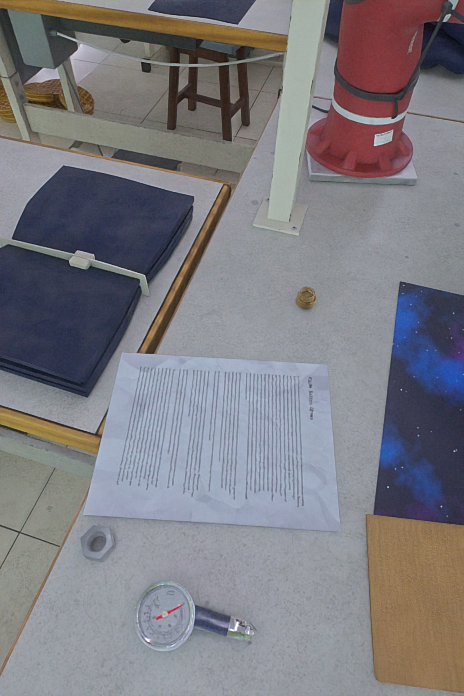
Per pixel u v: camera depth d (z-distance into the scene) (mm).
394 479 525
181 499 509
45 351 556
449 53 1074
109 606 447
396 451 545
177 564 471
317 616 446
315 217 798
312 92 616
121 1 1356
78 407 573
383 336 649
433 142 947
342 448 549
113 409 572
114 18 1331
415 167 893
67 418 564
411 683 414
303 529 494
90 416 566
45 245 686
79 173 766
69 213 708
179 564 471
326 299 687
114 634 434
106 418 564
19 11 1517
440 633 437
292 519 498
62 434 555
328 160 856
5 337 567
